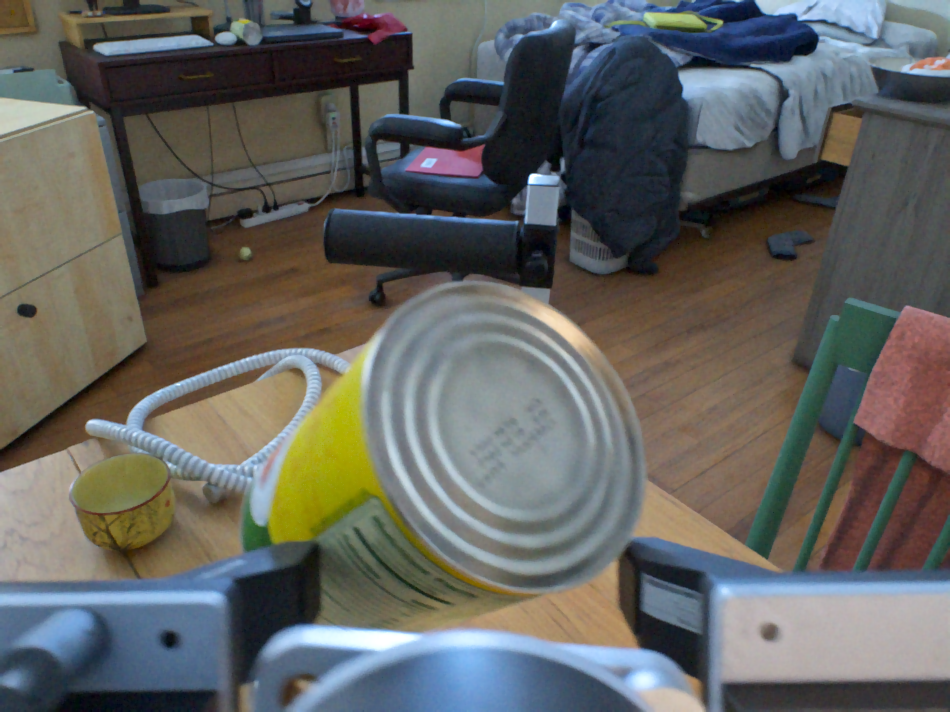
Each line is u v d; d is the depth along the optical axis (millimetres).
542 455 178
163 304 2675
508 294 194
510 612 643
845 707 103
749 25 3252
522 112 2162
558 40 2160
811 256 3180
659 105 2644
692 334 2582
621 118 2555
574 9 3713
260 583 156
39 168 1893
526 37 2080
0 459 1935
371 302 2705
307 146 3508
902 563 966
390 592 176
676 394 2265
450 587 162
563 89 2357
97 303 2167
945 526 846
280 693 92
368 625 201
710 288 2893
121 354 2301
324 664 91
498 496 167
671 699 87
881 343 843
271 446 797
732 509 1841
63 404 2146
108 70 2385
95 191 2085
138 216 2642
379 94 3631
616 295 2822
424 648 83
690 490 1897
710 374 2366
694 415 2175
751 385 2317
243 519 234
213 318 2597
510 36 3501
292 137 3442
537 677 77
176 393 919
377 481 154
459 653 81
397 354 169
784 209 3663
